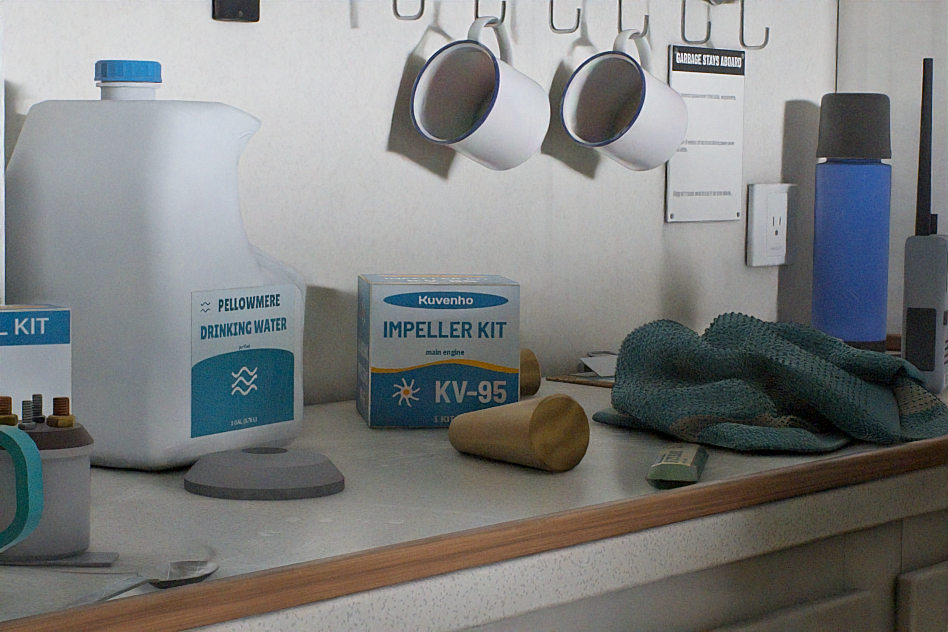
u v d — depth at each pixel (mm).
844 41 2280
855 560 1365
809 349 1590
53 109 1365
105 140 1334
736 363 1495
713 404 1485
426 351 1551
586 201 1962
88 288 1333
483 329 1555
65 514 1031
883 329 2173
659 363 1536
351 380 1733
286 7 1649
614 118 1949
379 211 1746
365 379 1578
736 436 1442
